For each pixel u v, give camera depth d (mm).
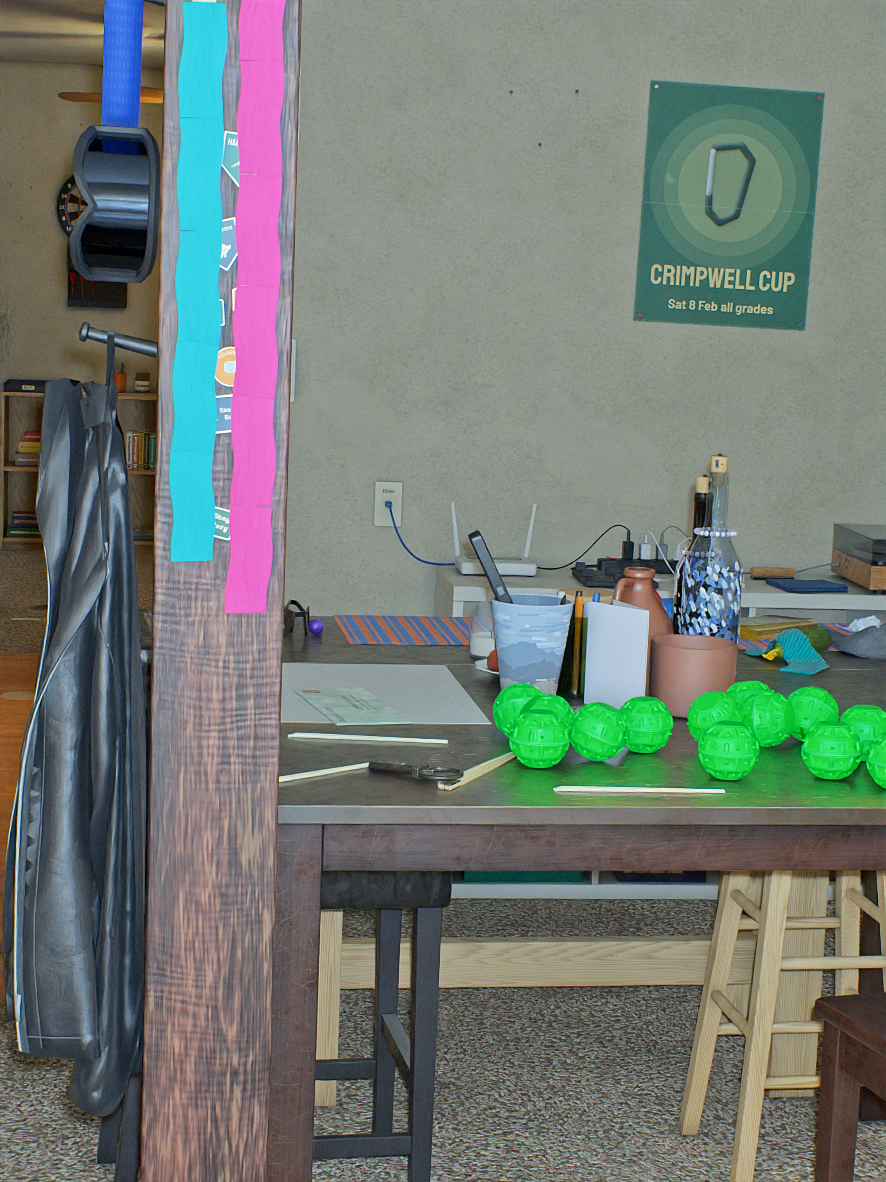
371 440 5639
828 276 5713
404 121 5528
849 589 5533
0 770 6562
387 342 5606
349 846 2653
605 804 2632
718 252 5669
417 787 2679
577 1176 3806
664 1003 4721
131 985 2470
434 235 5579
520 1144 3935
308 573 5672
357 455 5641
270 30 2279
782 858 2734
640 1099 4170
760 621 3911
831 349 5743
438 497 5681
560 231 5615
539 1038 4477
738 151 5635
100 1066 2412
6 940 2494
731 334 5706
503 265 5611
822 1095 2874
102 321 11509
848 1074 2830
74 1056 2392
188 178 2292
